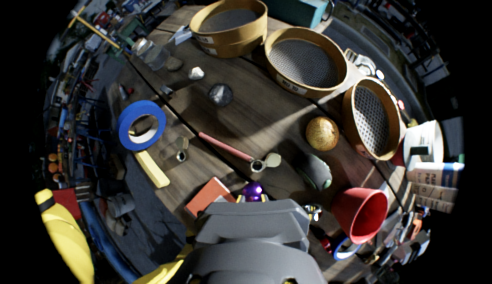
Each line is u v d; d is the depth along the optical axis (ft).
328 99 0.769
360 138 0.573
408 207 0.489
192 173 0.838
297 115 0.787
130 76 1.100
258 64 0.868
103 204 3.157
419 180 0.363
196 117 0.875
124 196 3.529
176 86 0.936
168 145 0.886
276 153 0.781
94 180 3.427
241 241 0.183
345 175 0.700
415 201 0.451
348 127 0.661
